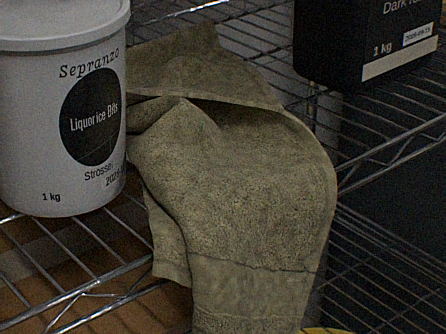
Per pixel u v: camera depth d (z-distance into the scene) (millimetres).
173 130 589
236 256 542
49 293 703
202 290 527
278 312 589
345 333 1225
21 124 537
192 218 535
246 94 732
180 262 532
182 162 574
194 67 755
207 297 528
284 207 574
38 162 552
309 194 584
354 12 682
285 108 715
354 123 680
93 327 660
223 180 565
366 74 713
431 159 1222
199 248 526
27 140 543
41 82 516
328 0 701
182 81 748
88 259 744
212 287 527
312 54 741
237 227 548
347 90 721
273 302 583
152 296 691
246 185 567
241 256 547
